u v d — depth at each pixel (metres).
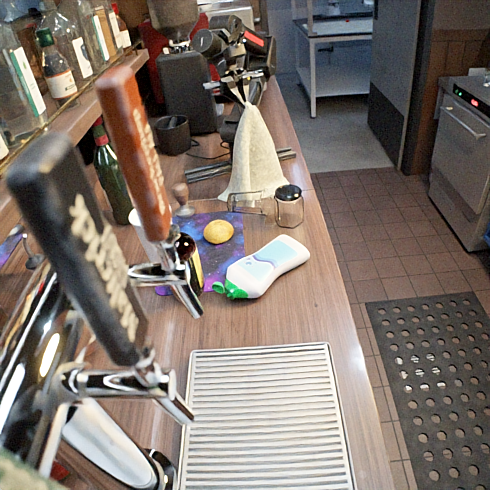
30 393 0.252
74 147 0.163
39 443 0.238
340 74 4.031
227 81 0.886
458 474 1.135
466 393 1.347
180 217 1.009
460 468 1.142
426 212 2.279
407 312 1.709
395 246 2.083
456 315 1.653
